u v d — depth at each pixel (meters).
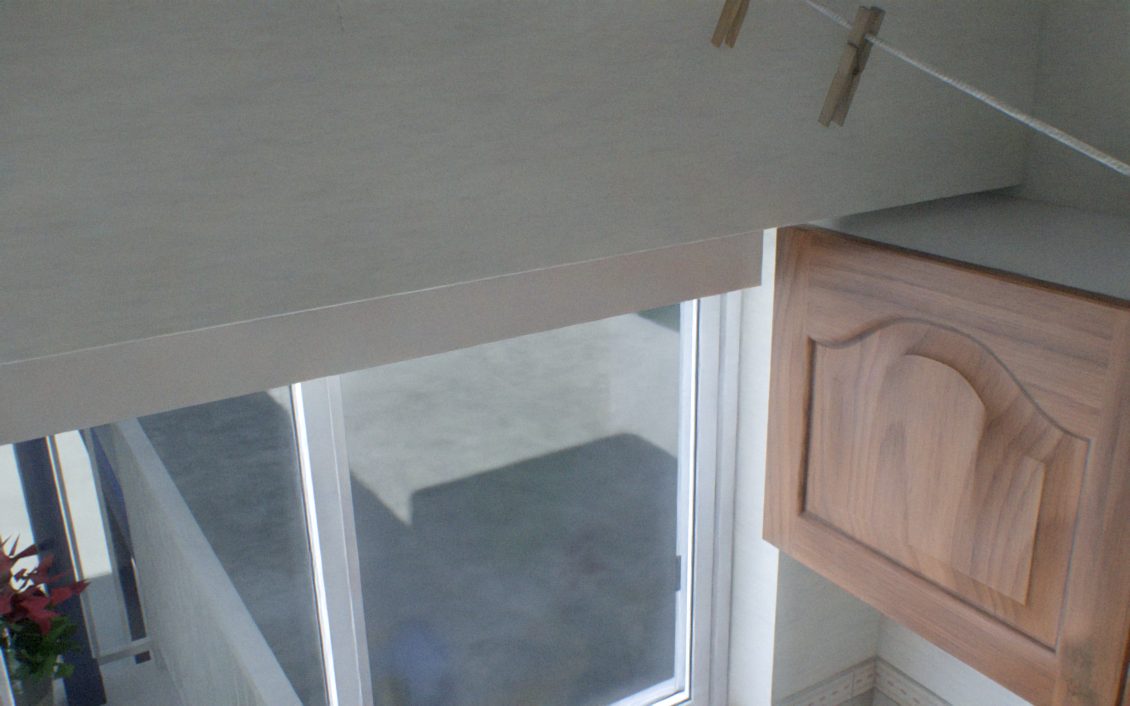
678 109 0.944
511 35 0.837
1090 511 0.886
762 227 1.037
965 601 1.032
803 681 1.534
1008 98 1.178
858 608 1.554
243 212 0.765
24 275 0.701
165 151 0.725
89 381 0.829
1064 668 0.940
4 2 0.651
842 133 1.058
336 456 1.124
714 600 1.533
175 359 0.859
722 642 1.558
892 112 1.087
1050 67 1.176
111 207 0.717
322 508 1.154
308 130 0.773
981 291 0.937
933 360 1.000
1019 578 0.964
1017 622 0.984
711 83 0.955
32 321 0.711
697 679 1.567
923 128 1.119
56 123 0.685
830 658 1.553
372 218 0.819
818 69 1.018
